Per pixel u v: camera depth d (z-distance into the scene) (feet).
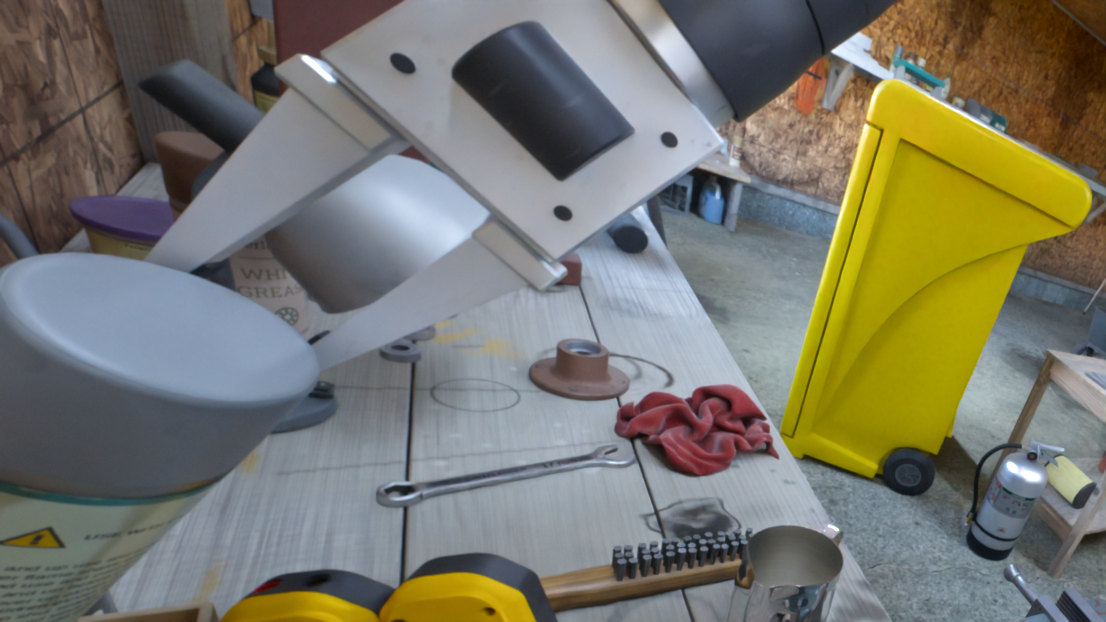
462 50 0.671
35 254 1.445
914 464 7.067
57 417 0.559
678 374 2.832
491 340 2.445
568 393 2.329
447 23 0.658
